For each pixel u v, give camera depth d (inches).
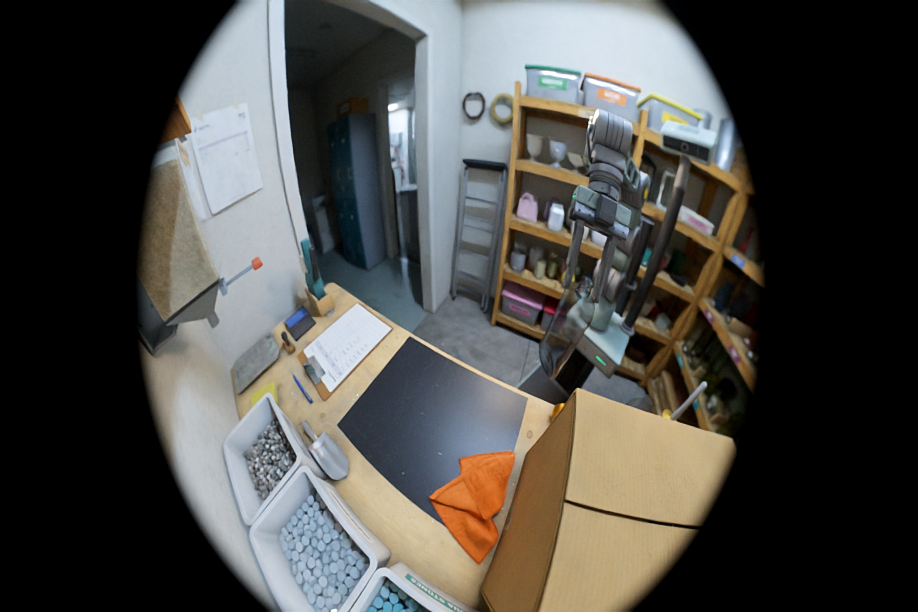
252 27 7.82
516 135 43.65
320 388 18.19
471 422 17.04
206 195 11.26
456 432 16.32
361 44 59.50
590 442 6.53
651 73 22.69
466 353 66.92
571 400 8.87
